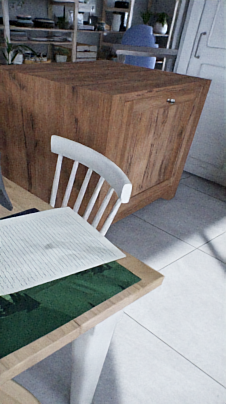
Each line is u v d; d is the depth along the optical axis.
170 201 2.187
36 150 1.615
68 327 0.477
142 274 0.587
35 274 0.562
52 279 0.555
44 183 1.709
